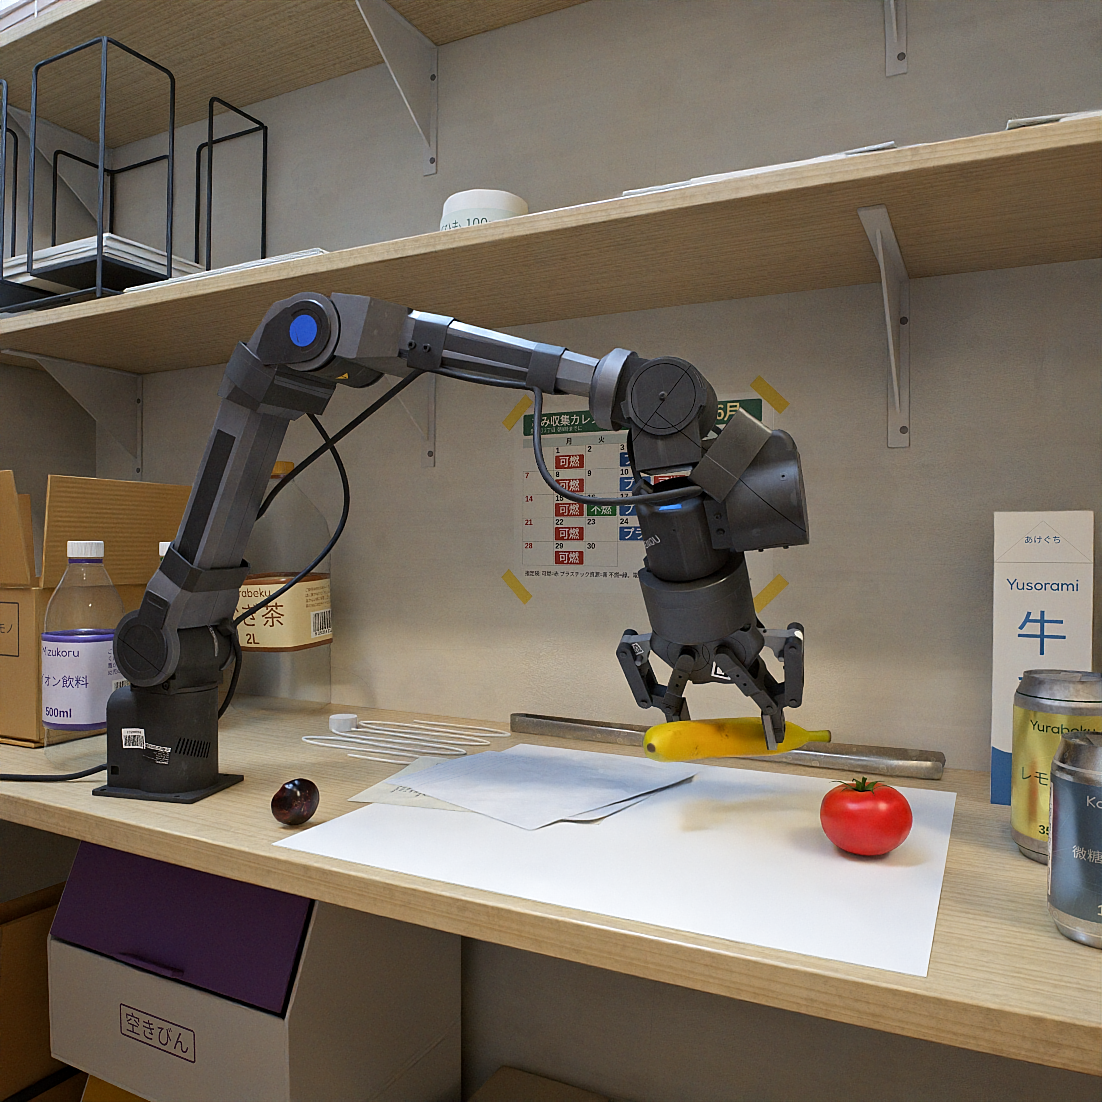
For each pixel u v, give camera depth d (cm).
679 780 76.2
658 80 94.7
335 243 114.9
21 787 73.5
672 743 62.7
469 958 106.3
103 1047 87.3
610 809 68.4
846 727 86.4
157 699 70.8
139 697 71.7
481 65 104.7
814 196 63.9
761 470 56.2
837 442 86.7
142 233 131.8
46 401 129.3
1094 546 76.8
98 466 136.5
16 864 125.4
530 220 72.5
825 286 86.2
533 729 96.7
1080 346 77.1
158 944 84.2
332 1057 81.0
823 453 87.3
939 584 82.6
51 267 101.4
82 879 91.7
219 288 88.5
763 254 76.9
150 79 114.4
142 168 131.8
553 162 100.5
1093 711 54.6
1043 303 78.4
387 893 54.1
